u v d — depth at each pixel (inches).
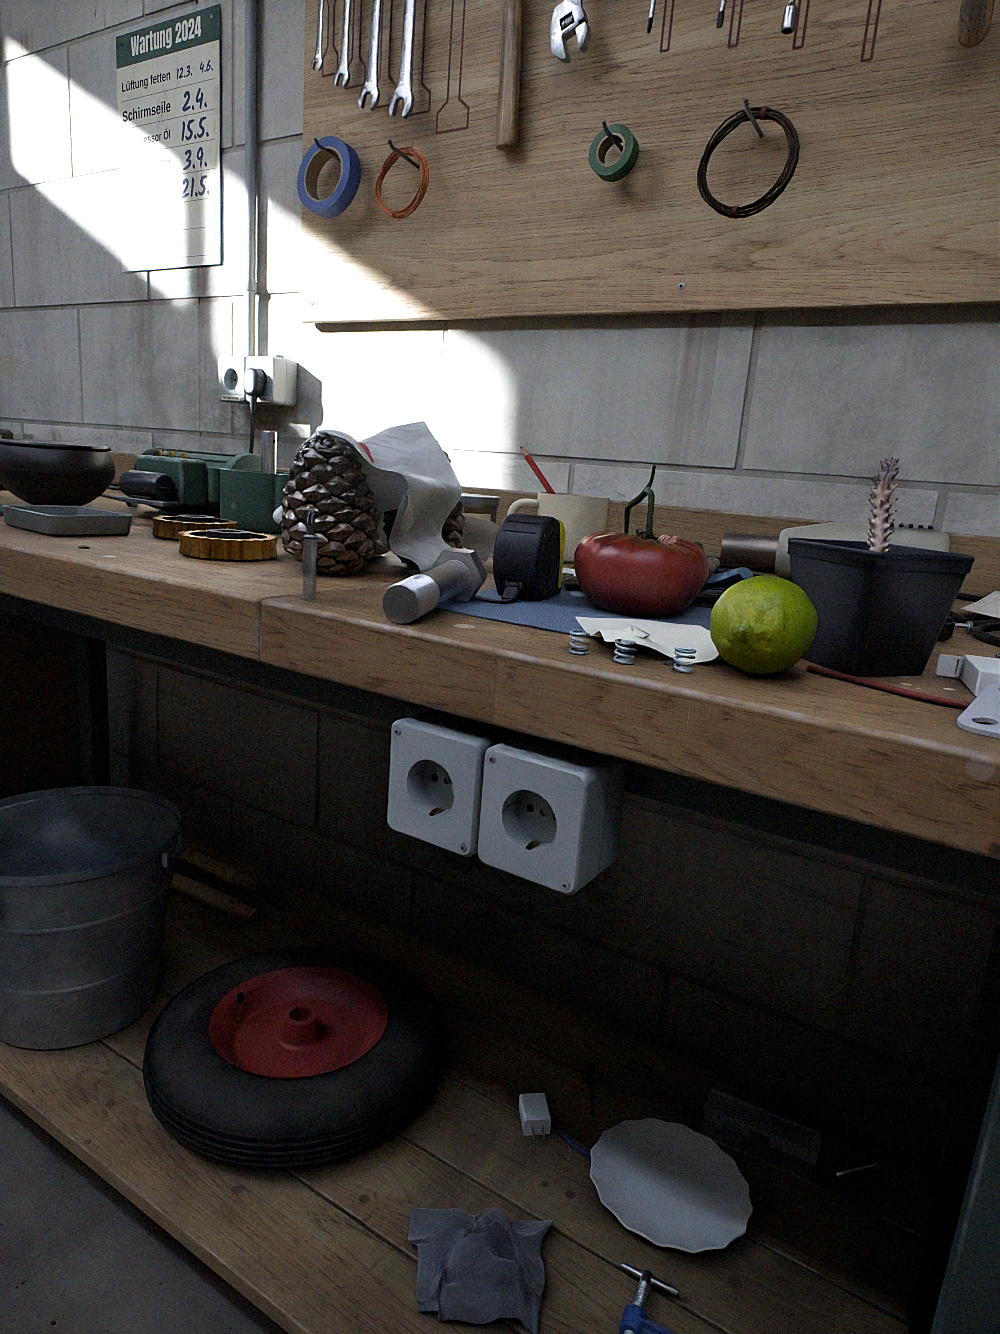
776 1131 41.73
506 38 45.52
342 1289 33.57
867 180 38.44
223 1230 35.68
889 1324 33.88
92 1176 45.77
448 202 50.33
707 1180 39.83
